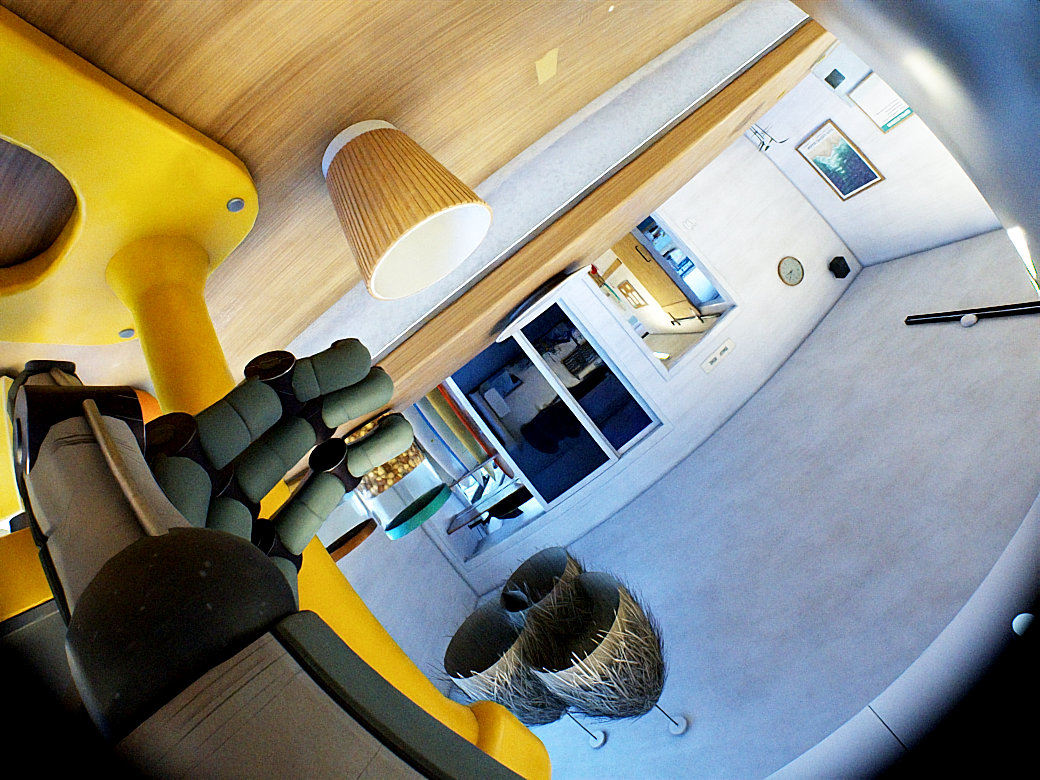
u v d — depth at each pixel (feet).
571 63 1.067
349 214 0.663
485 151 1.204
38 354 0.476
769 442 6.732
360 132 0.719
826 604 2.765
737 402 9.063
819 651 2.298
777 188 10.126
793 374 8.163
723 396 9.174
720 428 8.933
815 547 3.654
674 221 10.463
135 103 0.342
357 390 0.326
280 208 0.779
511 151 1.322
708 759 1.913
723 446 8.061
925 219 6.204
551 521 9.167
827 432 5.461
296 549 0.236
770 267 9.684
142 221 0.463
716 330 9.561
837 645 2.200
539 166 1.365
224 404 0.207
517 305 1.320
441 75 0.783
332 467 0.295
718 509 6.144
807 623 2.735
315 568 0.395
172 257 0.524
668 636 4.073
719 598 4.136
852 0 0.230
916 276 6.304
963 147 0.228
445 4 0.618
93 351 0.608
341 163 0.693
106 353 0.647
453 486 10.470
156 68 0.362
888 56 0.247
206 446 0.182
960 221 5.269
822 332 8.514
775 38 1.338
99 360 0.641
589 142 1.355
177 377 0.438
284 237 0.868
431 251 0.913
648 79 1.380
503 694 2.700
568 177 1.337
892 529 2.856
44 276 0.365
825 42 1.250
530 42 0.868
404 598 6.824
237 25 0.404
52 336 0.434
